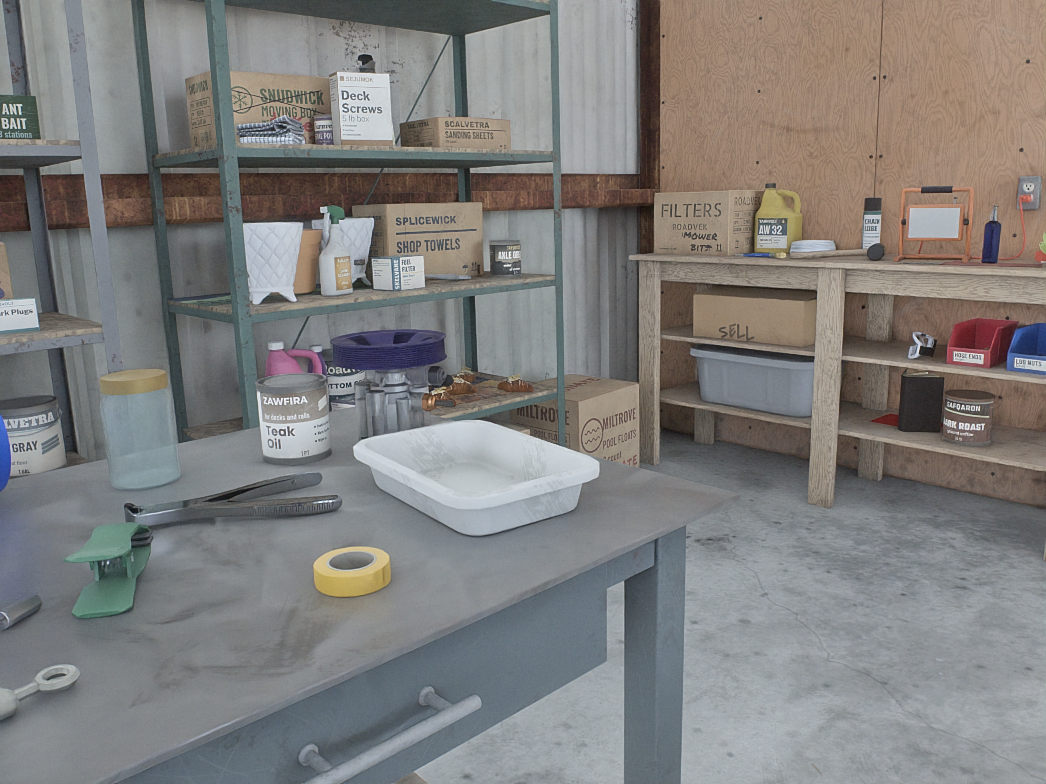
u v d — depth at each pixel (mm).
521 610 744
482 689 724
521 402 2929
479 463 1034
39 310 2507
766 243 3494
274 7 2589
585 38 3925
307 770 609
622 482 962
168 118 2683
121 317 2670
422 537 818
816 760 1760
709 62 3803
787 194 3442
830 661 2140
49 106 2472
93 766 485
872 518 3081
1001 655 2133
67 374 2345
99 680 576
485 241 3672
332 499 888
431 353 1076
